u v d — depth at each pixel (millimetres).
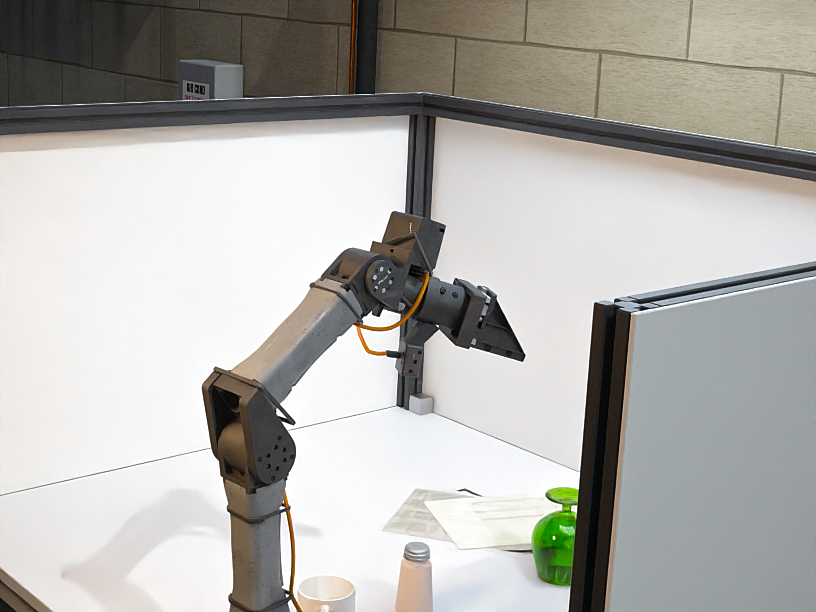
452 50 2841
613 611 1131
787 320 1211
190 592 2058
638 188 2434
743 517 1234
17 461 2394
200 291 2573
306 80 3248
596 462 1123
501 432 2788
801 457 1278
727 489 1206
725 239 2304
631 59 2476
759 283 1195
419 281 1716
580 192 2541
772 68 2247
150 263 2488
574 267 2576
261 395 1541
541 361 2674
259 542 1609
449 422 2885
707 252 2336
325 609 1838
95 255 2409
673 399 1122
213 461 2598
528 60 2676
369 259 1639
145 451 2569
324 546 2244
